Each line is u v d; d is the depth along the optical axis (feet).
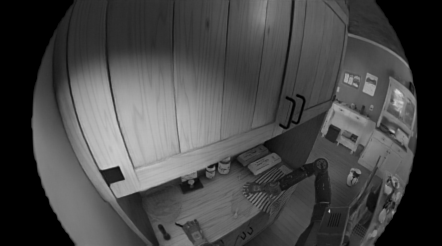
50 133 0.356
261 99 1.346
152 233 1.981
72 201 0.388
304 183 7.013
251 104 1.296
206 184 3.411
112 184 0.815
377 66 6.617
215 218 2.665
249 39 0.991
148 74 0.729
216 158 1.301
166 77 0.795
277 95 1.466
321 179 2.321
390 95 5.690
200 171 3.598
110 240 0.579
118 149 0.766
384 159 6.354
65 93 0.469
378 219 2.237
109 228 0.678
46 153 0.283
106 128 0.680
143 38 0.631
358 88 8.358
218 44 0.882
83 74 0.505
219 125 1.186
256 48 1.062
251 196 3.160
